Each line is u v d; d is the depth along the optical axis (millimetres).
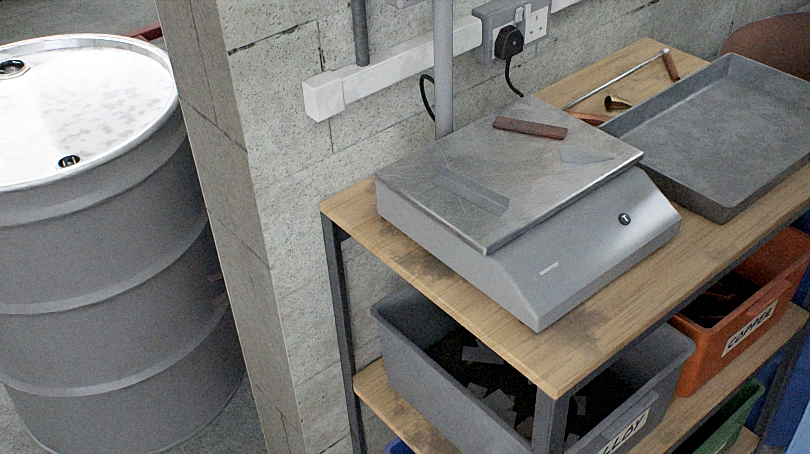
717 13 1809
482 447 1316
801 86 1410
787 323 1605
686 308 1567
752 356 1544
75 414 1892
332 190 1281
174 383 1943
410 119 1318
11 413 2150
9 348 1769
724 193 1237
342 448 1667
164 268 1744
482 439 1300
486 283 1056
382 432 1741
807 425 347
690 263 1125
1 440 2083
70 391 1825
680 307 1111
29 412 1951
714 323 1542
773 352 1566
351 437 1657
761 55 1895
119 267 1676
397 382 1477
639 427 1347
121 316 1745
